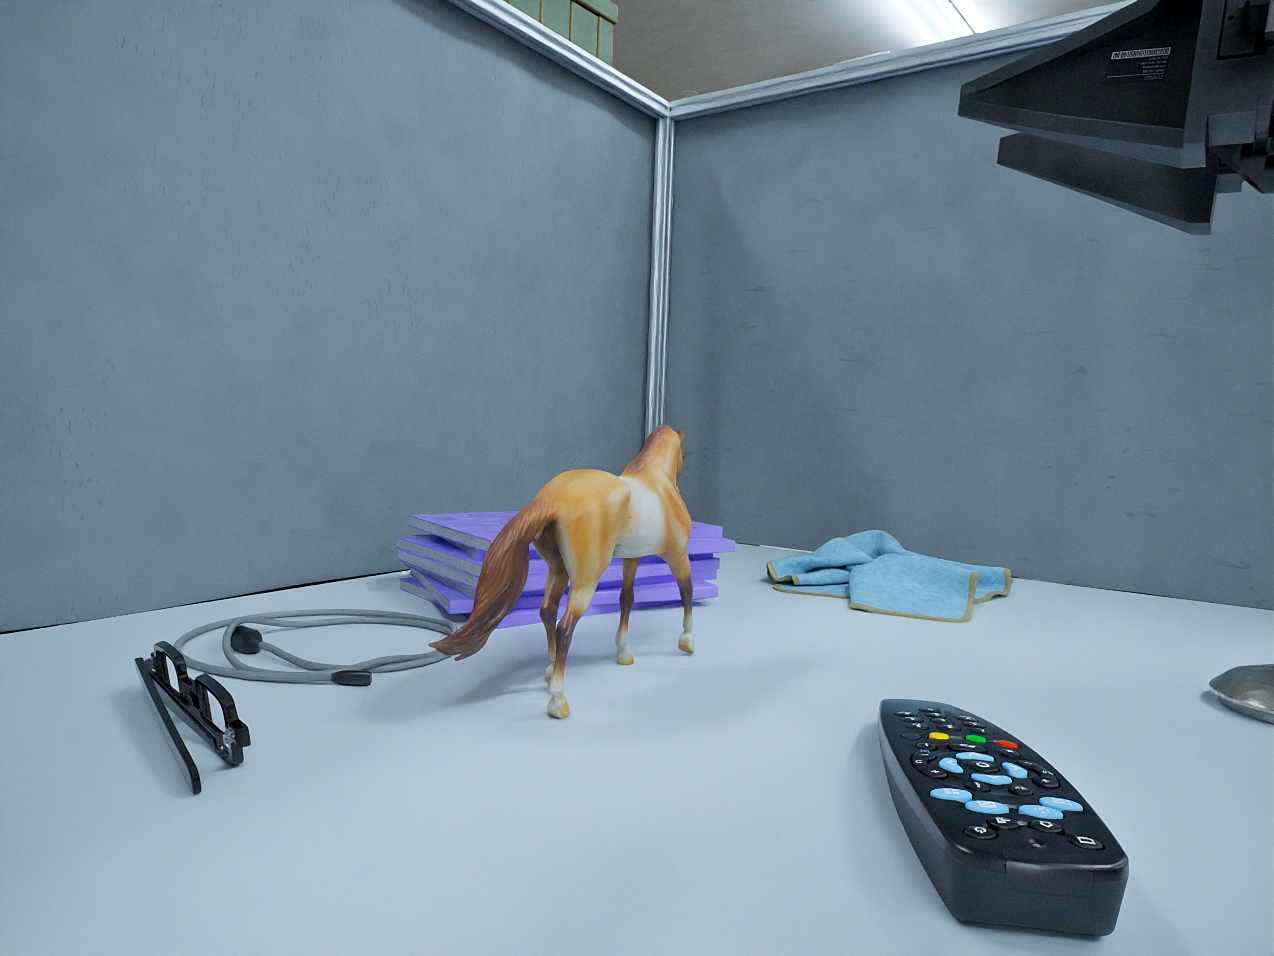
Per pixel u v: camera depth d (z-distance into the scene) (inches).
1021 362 35.95
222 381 26.76
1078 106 10.64
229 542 27.25
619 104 42.53
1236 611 30.67
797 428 42.06
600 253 41.84
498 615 16.62
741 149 43.12
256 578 28.17
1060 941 10.27
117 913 10.17
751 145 42.77
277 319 28.27
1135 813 13.84
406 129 31.88
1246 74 8.70
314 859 11.54
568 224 39.97
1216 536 32.06
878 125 39.04
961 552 37.56
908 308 38.48
